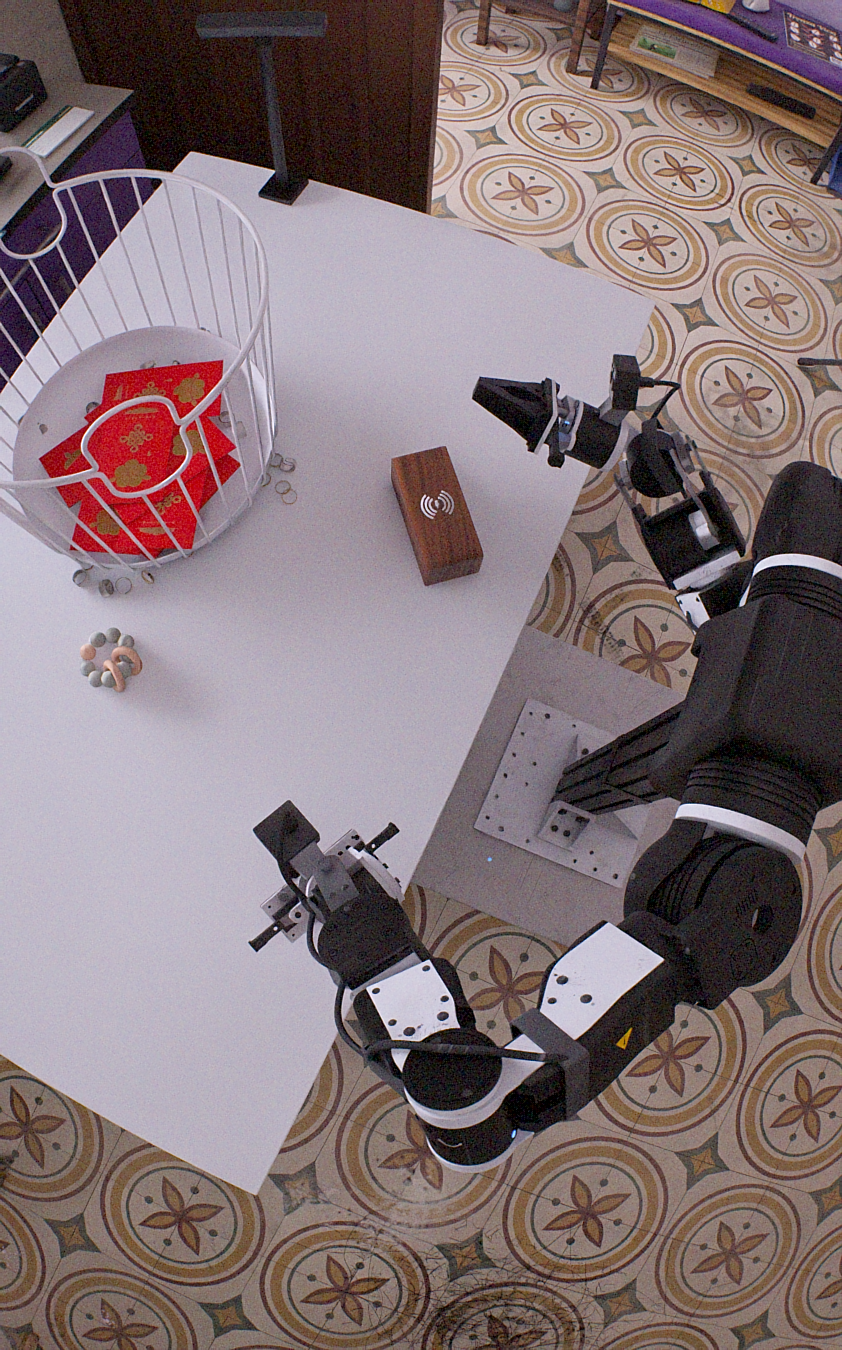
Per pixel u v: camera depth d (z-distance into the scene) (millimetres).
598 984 452
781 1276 1407
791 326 2010
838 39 1806
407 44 1332
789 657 486
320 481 1001
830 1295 1383
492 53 2298
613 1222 1464
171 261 1093
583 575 1817
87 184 1302
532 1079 406
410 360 1046
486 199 2100
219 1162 803
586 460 754
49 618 957
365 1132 1522
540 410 724
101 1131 1509
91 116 1209
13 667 942
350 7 1276
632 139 2190
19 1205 1454
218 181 1136
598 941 482
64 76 1642
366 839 896
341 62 1438
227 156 1862
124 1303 1400
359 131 1617
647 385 712
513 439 1017
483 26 2219
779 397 1948
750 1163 1489
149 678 939
